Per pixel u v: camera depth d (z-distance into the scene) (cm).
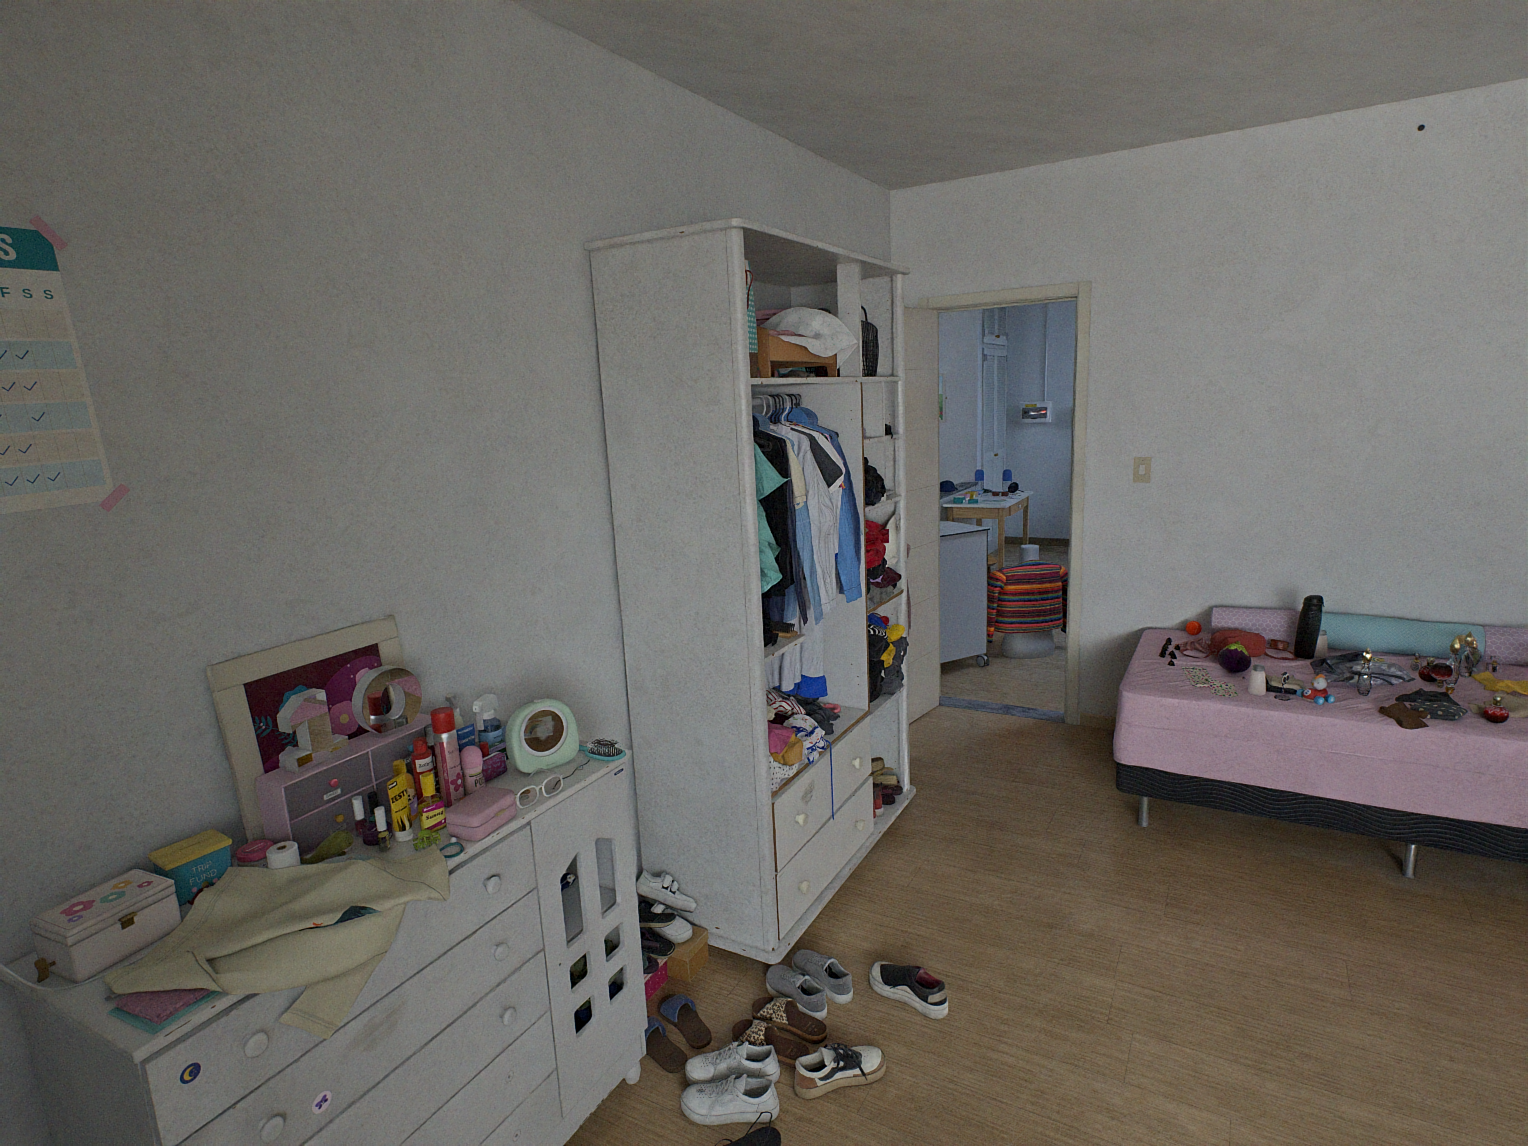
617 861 201.9
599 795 194.5
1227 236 361.0
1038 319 873.8
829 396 293.9
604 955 199.8
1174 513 392.3
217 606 158.8
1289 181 347.1
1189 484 386.9
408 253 189.3
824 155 357.2
